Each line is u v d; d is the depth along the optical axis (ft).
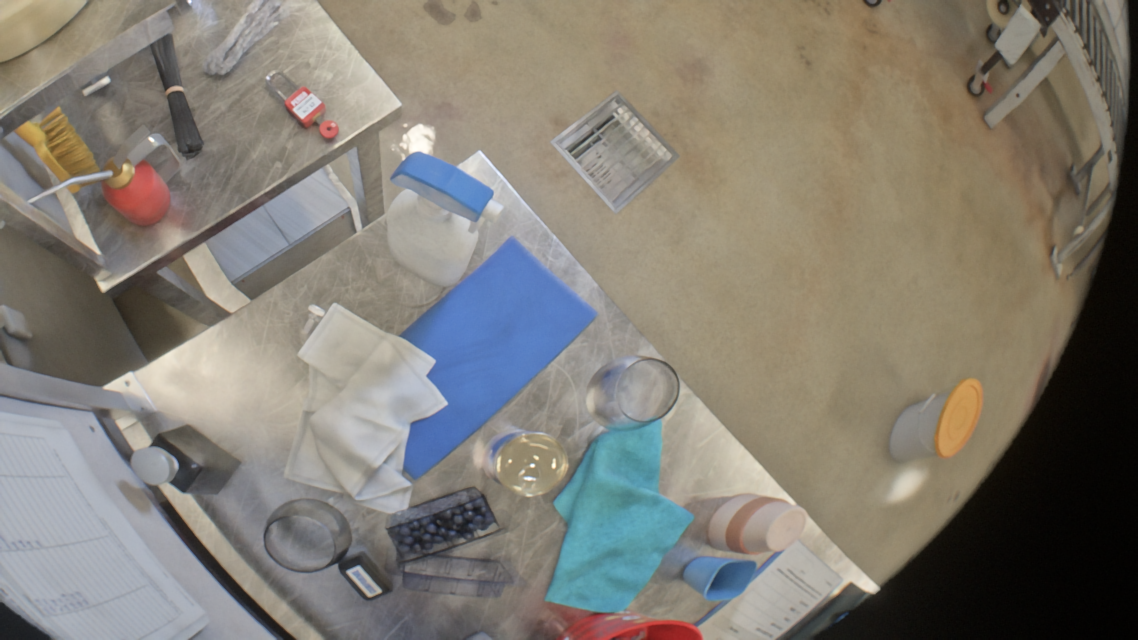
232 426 2.079
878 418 4.257
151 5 1.572
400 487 1.954
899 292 4.996
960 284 4.948
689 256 5.314
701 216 5.519
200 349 2.237
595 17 6.651
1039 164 5.728
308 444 2.065
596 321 2.371
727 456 2.025
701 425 2.113
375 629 1.609
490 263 2.486
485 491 1.991
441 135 5.884
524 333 2.337
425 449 2.075
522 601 1.703
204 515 1.850
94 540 0.972
